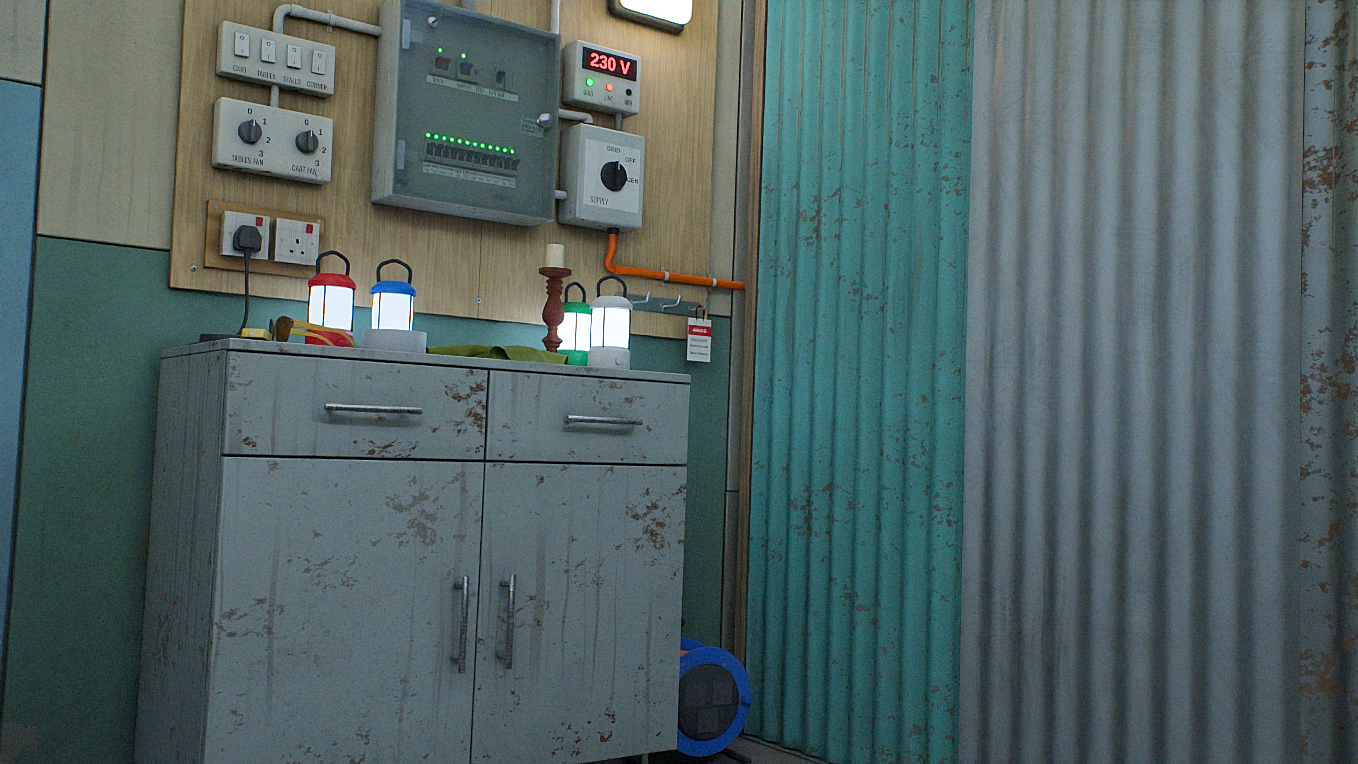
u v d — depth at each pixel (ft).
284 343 6.547
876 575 8.833
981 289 8.208
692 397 10.043
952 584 8.271
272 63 7.875
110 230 7.450
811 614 9.303
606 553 7.726
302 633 6.566
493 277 8.913
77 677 7.287
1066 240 7.642
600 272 9.468
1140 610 7.100
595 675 7.655
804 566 9.475
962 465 8.201
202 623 6.429
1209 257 6.863
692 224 10.015
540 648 7.426
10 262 7.133
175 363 7.235
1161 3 7.277
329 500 6.670
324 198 8.179
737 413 10.323
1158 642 7.007
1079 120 7.665
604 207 9.147
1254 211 6.669
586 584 7.632
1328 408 6.343
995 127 8.204
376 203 8.395
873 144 9.100
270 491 6.483
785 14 10.026
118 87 7.501
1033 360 7.796
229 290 7.797
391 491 6.883
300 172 7.932
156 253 7.601
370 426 6.819
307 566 6.590
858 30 9.344
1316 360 6.382
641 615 7.874
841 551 9.112
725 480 10.266
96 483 7.369
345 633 6.706
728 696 8.855
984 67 8.302
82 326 7.345
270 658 6.464
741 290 10.383
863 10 9.341
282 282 7.997
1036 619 7.687
